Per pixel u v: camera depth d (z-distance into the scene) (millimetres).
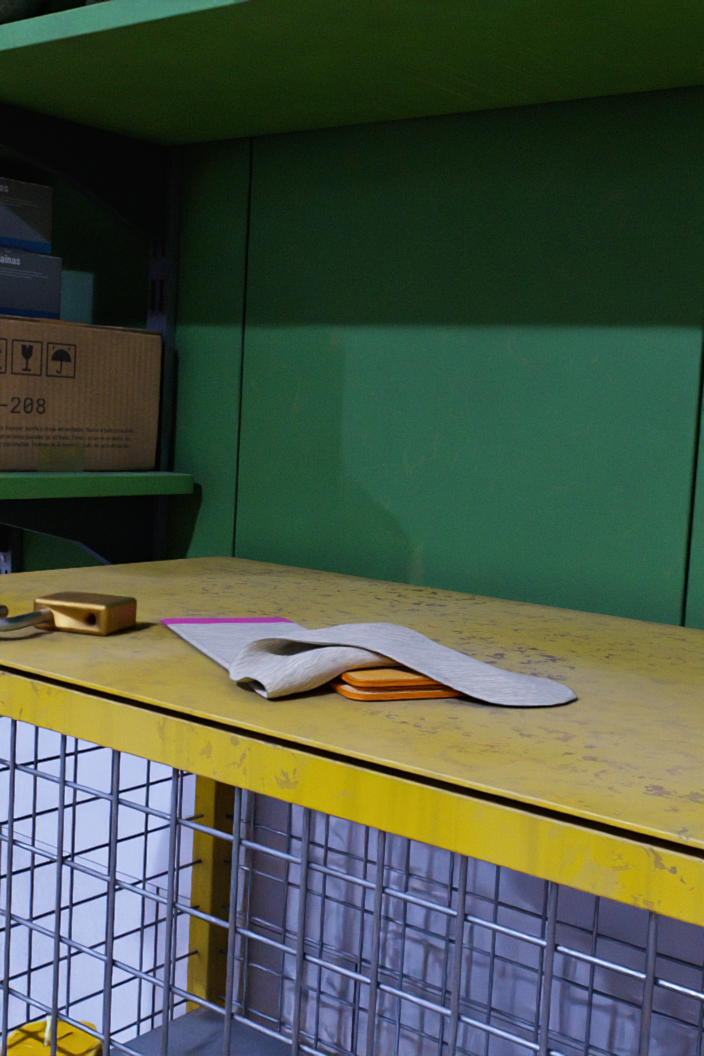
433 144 1028
